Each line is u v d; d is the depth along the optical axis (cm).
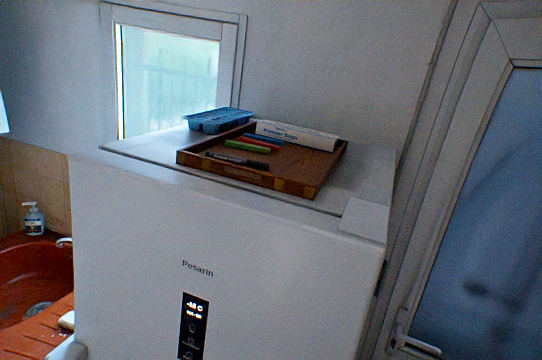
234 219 55.3
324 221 53.3
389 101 107.3
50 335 125.4
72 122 156.3
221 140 81.9
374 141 112.3
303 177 68.0
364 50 105.6
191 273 62.0
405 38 101.0
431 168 108.4
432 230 111.8
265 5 112.0
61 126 159.3
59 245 148.4
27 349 121.0
